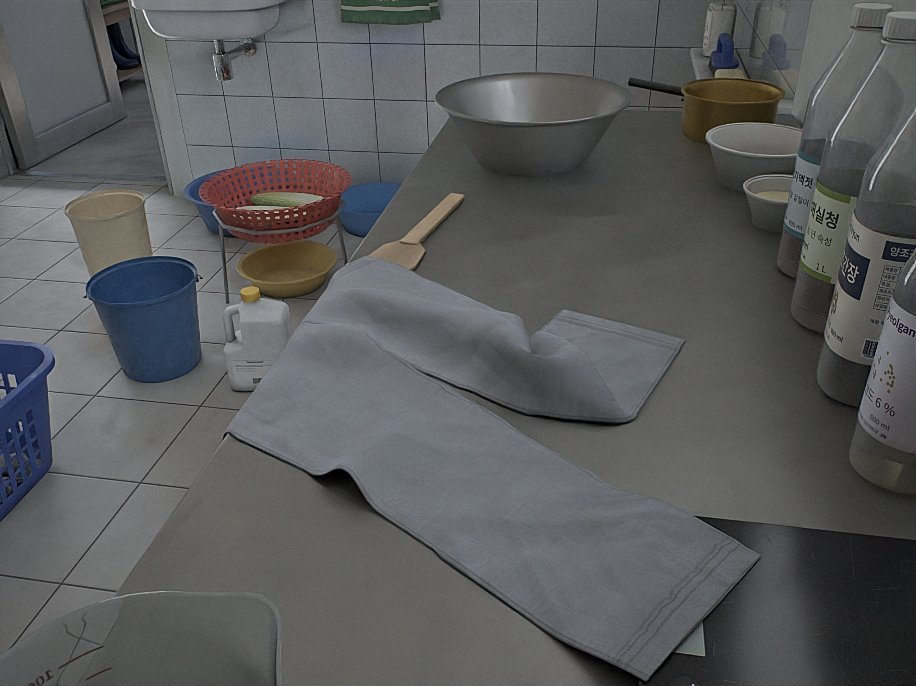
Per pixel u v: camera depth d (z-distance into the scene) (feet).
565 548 1.783
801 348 2.481
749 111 4.041
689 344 2.516
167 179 11.029
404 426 2.132
